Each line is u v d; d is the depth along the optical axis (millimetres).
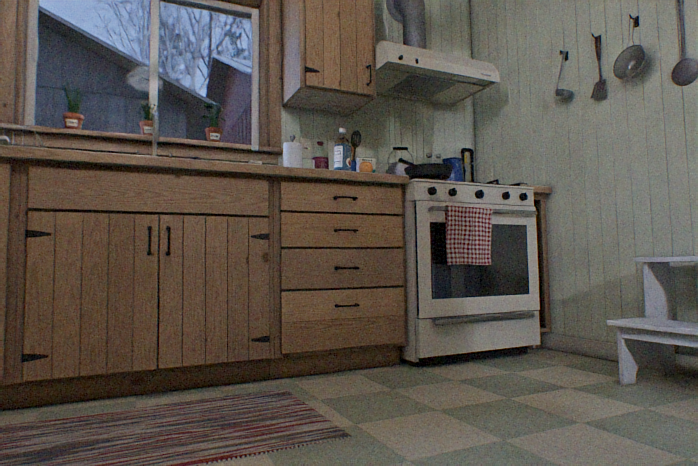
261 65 2752
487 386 1878
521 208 2506
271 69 2686
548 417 1487
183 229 1863
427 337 2215
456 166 2840
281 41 2735
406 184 2314
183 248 1858
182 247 1856
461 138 3239
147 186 1818
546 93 2723
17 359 1624
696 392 1734
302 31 2450
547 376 2025
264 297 1977
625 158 2280
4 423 1504
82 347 1691
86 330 1700
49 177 1685
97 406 1682
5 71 2152
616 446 1241
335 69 2492
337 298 2114
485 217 2318
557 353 2535
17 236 1649
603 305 2376
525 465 1136
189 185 1883
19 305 1637
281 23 2741
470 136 3274
